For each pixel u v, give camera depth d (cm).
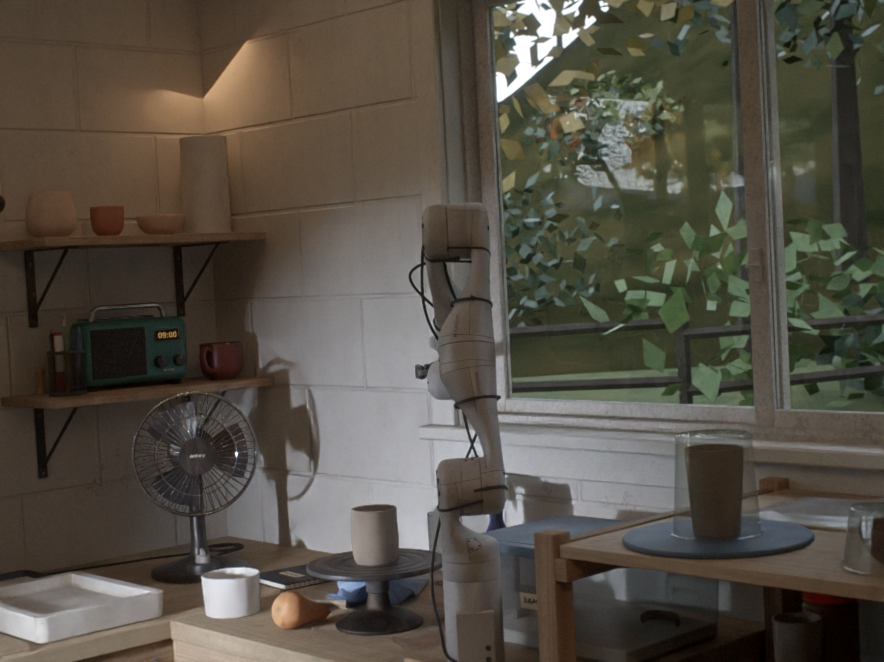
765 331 253.6
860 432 240.9
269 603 286.2
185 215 345.1
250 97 346.9
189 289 351.9
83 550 337.5
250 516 358.0
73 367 327.7
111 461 342.7
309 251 334.7
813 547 193.4
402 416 315.5
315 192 331.7
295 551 339.4
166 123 353.5
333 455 333.3
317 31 327.5
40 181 330.4
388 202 314.2
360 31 317.1
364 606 279.5
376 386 320.9
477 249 237.9
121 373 328.1
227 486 364.2
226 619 274.4
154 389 323.9
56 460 332.9
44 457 330.2
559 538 205.3
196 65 359.5
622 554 196.4
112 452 342.9
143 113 349.1
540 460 285.2
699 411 268.8
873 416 239.6
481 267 237.4
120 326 328.3
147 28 349.9
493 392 234.1
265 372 349.7
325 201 329.4
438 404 304.4
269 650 253.5
